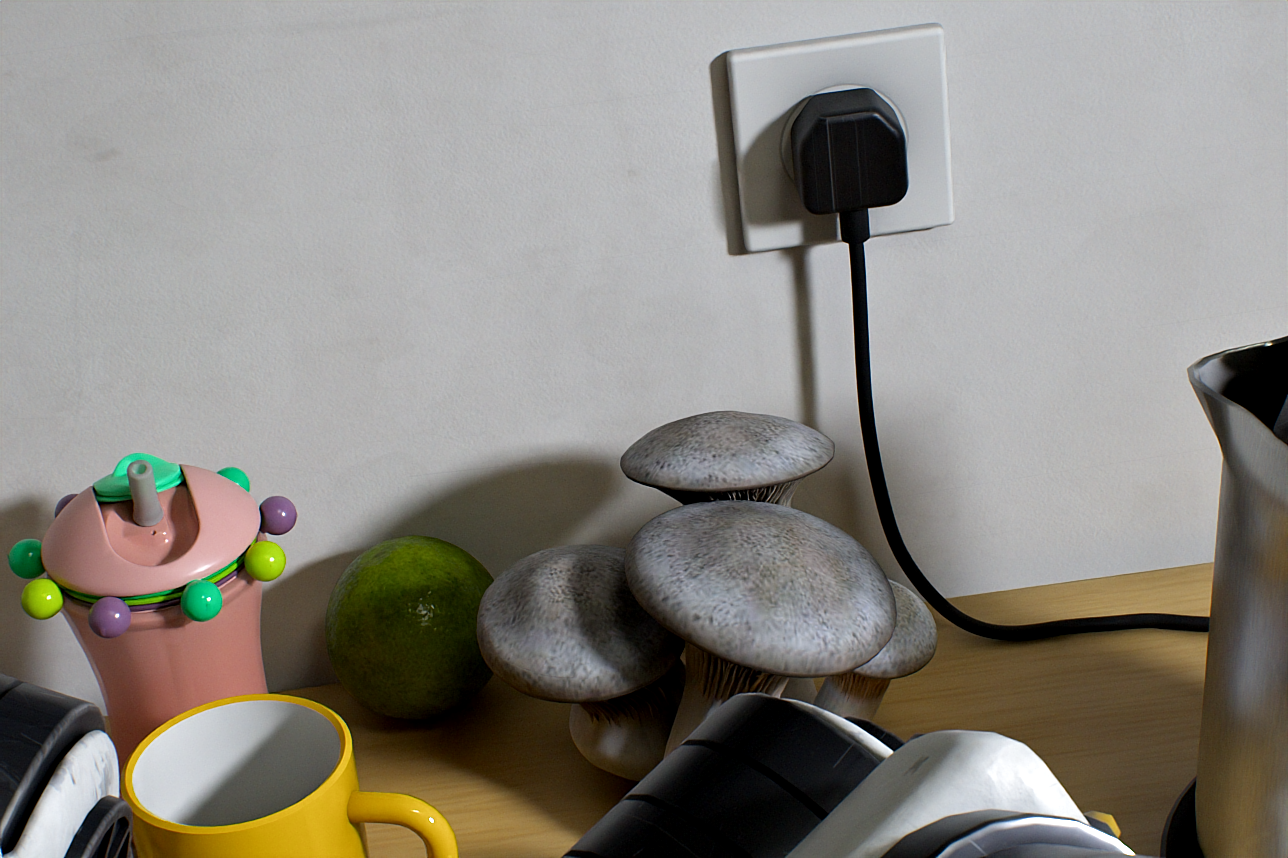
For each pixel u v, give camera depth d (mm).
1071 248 1146
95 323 1123
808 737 431
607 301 1138
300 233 1113
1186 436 1193
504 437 1164
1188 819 1025
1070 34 1102
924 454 1185
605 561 1040
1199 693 1123
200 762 1022
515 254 1125
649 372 1155
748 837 421
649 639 1021
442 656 1122
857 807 391
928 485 1193
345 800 978
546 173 1110
